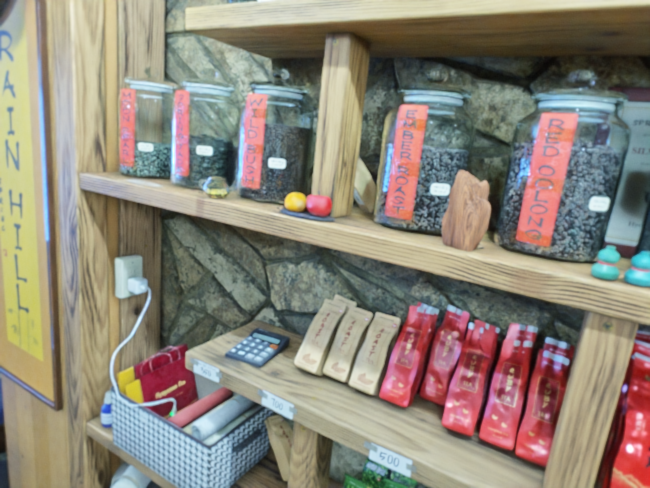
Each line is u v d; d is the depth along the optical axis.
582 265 0.687
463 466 0.775
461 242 0.703
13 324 1.518
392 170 0.799
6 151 1.368
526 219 0.695
